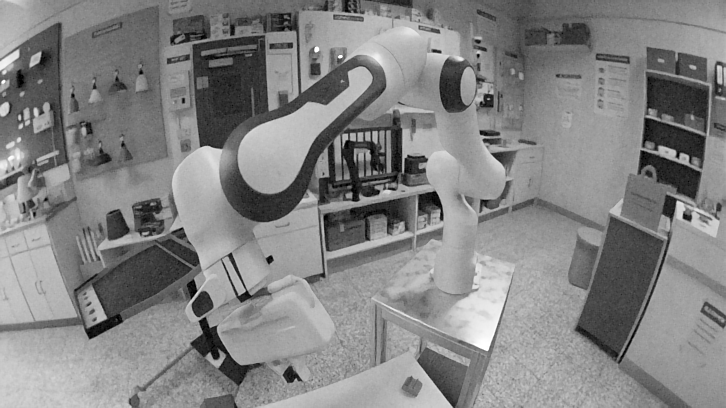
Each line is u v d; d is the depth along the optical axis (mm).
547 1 2627
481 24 2879
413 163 2438
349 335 1664
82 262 1489
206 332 1239
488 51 3005
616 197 2334
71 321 1333
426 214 2615
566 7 2393
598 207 2603
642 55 1625
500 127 3383
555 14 2586
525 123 3550
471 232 770
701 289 536
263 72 1946
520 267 2192
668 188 1495
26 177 987
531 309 1694
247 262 315
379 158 2500
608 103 2235
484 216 3096
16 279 927
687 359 553
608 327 1146
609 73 2119
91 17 1211
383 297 832
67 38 1124
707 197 1116
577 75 2560
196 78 1729
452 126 613
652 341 812
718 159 928
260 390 1264
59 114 1257
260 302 1953
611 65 2062
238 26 1775
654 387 734
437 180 783
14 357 724
